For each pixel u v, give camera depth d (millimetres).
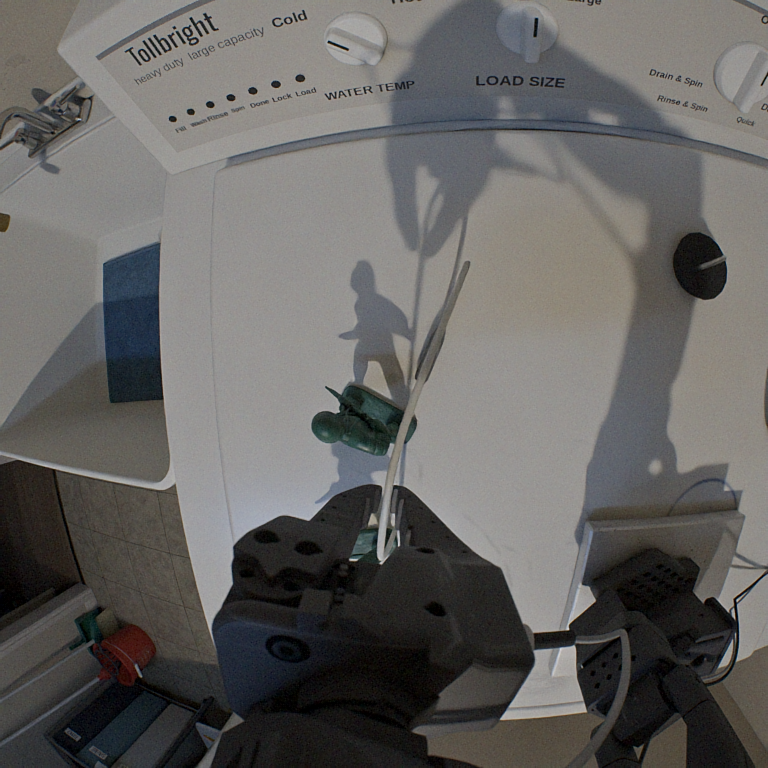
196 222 298
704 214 204
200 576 331
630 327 225
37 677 1010
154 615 1537
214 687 1524
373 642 56
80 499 1557
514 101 222
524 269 236
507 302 240
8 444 515
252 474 285
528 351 241
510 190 232
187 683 1567
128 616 1588
